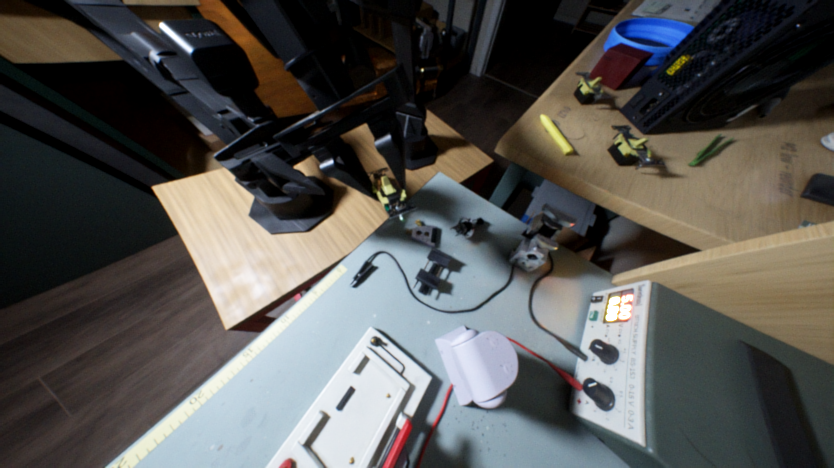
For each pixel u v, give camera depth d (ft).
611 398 0.847
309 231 1.892
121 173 3.546
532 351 1.110
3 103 2.497
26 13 2.400
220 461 0.860
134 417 2.819
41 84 2.551
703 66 1.282
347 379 0.938
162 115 4.471
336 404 0.898
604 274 1.378
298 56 0.571
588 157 1.338
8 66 2.447
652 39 2.205
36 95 3.558
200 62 0.754
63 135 2.723
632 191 1.212
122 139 2.961
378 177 0.916
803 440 0.774
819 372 0.899
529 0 11.382
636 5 2.689
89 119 2.771
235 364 0.983
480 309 1.188
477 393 0.754
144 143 4.089
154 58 1.094
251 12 0.555
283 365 0.990
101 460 2.688
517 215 4.078
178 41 0.728
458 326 1.132
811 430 0.812
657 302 0.959
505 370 0.779
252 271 1.679
